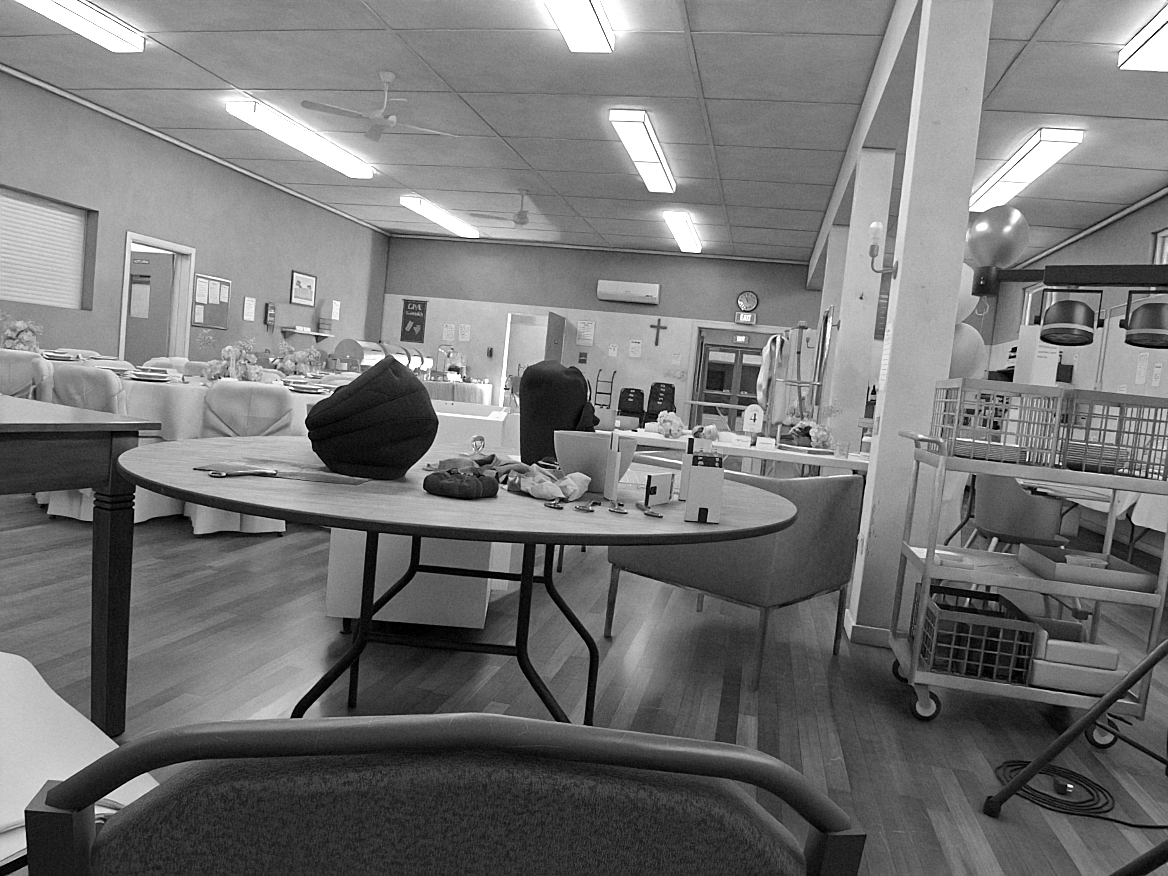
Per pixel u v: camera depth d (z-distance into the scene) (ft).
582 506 4.739
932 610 8.559
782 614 12.136
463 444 8.607
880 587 10.946
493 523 4.030
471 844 1.229
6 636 8.045
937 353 10.634
